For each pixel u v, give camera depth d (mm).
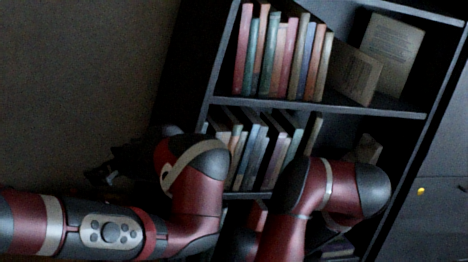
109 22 1607
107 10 1586
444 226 2219
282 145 1705
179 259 1819
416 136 1922
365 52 1878
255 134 1646
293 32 1526
